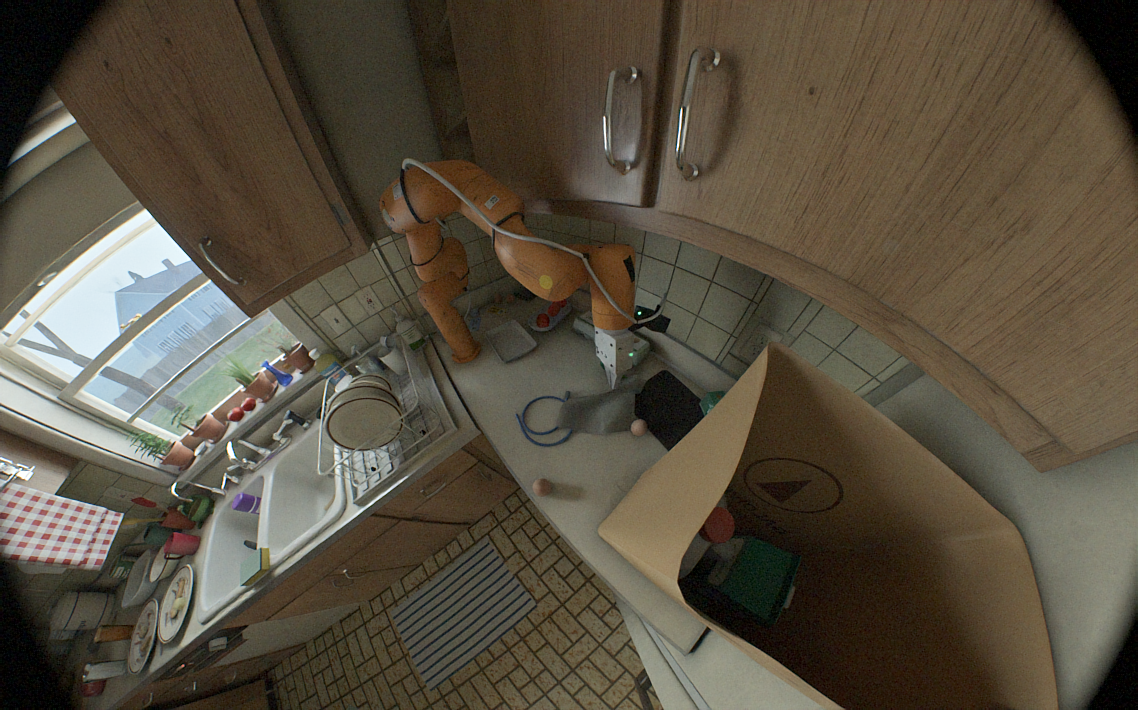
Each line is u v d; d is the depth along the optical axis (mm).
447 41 191
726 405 162
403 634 591
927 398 129
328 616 424
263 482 361
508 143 258
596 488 446
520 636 681
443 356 741
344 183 318
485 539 1014
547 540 1033
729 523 181
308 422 498
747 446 205
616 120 146
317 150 159
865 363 239
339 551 364
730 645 180
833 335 275
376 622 596
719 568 214
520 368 690
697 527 63
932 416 113
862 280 87
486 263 852
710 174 130
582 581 883
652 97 111
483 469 738
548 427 550
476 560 930
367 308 578
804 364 119
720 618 222
